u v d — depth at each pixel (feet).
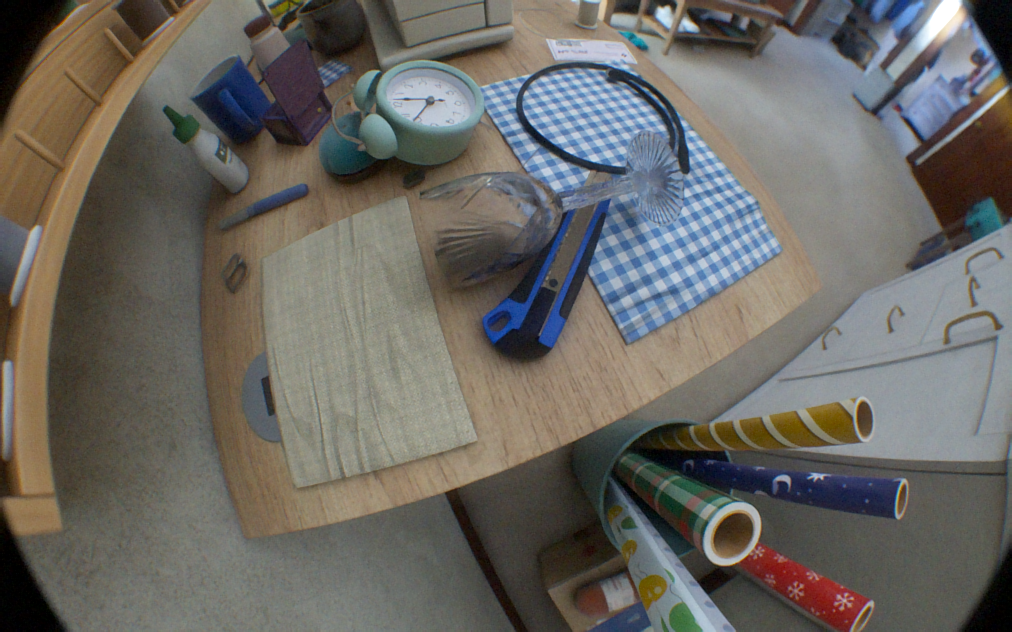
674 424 1.861
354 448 0.614
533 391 0.667
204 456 0.601
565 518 2.717
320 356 0.675
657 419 2.958
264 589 0.541
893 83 3.561
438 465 0.625
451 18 0.820
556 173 0.806
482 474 0.621
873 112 4.964
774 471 1.107
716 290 0.715
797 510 1.357
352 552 1.040
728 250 0.747
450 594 1.592
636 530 1.126
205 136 0.618
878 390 1.197
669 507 0.748
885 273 3.416
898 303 1.864
